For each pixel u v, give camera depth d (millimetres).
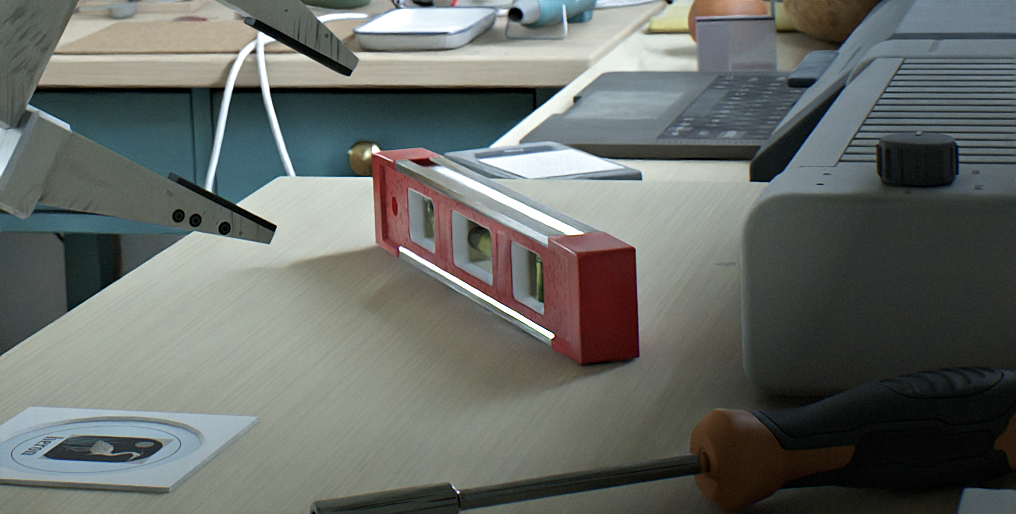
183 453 965
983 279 961
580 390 1020
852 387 979
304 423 995
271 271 1230
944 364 968
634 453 942
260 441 976
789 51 2435
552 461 937
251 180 2812
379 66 2725
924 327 969
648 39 2540
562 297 1068
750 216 983
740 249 987
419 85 2716
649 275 1189
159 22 3008
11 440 992
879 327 973
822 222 974
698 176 1924
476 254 1176
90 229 2868
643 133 2029
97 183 790
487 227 1139
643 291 1162
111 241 3394
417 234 1227
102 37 2918
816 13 2440
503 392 1022
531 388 1026
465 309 1146
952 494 886
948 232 963
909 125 1102
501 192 1161
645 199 1341
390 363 1069
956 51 1260
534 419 987
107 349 1111
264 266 1240
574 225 1090
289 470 941
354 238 1287
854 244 972
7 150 782
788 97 2146
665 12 2642
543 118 2171
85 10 3135
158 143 2836
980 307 963
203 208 804
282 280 1212
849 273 974
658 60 2420
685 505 886
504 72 2690
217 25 2964
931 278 966
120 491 928
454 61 2703
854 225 971
